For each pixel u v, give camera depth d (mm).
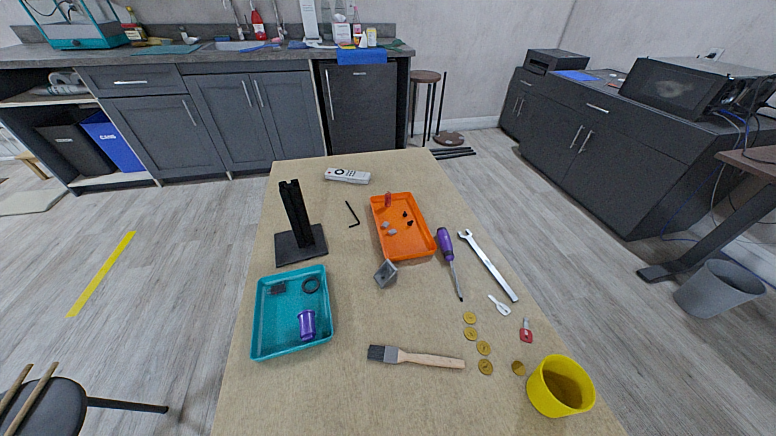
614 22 2070
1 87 1539
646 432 946
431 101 2471
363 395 404
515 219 1826
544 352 458
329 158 960
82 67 1443
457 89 2651
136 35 1623
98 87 1522
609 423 383
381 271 573
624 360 1134
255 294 532
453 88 2634
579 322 1263
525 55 2584
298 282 553
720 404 1015
